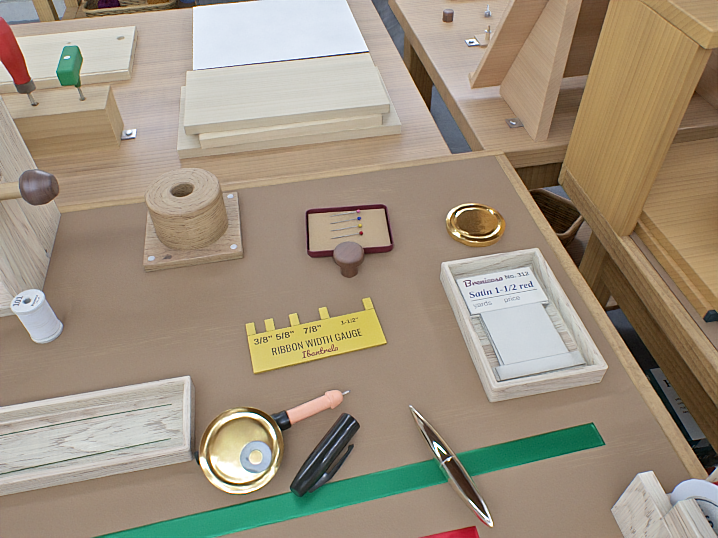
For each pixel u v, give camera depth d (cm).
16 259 59.0
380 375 55.7
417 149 88.1
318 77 94.2
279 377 55.7
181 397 54.0
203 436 48.6
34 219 64.8
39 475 47.3
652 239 71.4
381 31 116.3
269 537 45.5
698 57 56.8
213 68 103.8
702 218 71.7
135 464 48.7
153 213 63.6
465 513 46.5
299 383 55.2
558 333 57.6
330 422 52.3
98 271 66.0
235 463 48.0
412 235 69.1
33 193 54.6
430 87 139.9
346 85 92.3
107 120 86.1
